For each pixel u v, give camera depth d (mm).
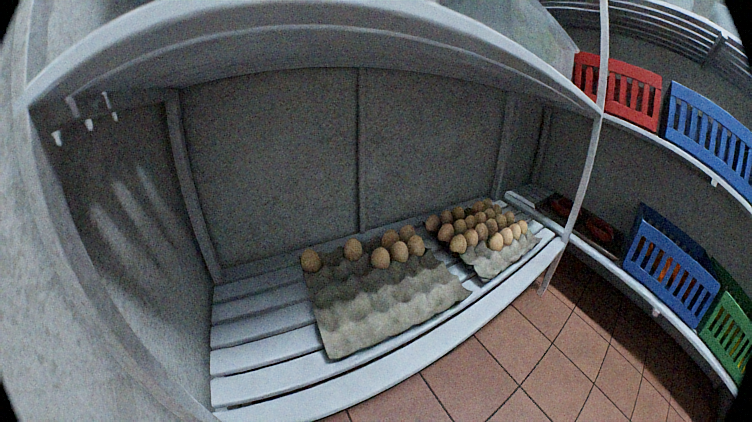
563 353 472
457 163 726
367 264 496
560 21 602
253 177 454
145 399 108
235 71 285
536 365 467
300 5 83
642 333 392
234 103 375
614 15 309
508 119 697
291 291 446
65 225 53
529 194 887
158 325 188
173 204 316
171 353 196
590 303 599
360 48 219
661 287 280
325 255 510
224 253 482
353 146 537
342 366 318
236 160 422
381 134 558
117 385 79
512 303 671
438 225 592
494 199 830
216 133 380
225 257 487
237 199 454
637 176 504
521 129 844
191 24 67
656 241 308
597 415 270
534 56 167
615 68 341
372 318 367
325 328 367
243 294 428
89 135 96
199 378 244
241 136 409
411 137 602
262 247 526
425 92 564
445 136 656
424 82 550
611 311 536
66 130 61
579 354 448
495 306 409
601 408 279
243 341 341
